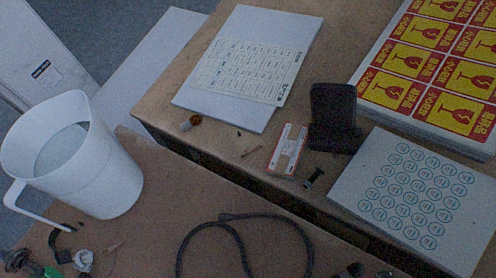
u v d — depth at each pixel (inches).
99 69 80.40
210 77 30.26
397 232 20.62
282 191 25.39
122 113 44.71
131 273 23.58
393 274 20.09
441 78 24.31
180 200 25.46
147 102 31.04
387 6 30.30
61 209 27.41
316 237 22.03
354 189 22.44
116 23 87.63
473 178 21.20
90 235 25.70
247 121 27.12
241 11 33.65
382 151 23.29
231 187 25.05
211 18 34.74
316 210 24.57
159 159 27.68
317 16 31.60
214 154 26.79
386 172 22.53
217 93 29.22
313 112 22.21
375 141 23.75
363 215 21.52
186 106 29.27
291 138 25.20
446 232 20.07
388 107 24.11
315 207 24.18
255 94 28.22
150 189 26.49
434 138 22.92
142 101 31.23
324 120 22.50
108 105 45.97
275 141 26.13
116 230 25.42
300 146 24.73
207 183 25.65
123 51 81.70
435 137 22.72
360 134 24.03
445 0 27.64
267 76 28.88
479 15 26.22
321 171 23.53
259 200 24.09
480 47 24.85
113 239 25.12
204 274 22.45
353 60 28.25
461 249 19.52
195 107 29.00
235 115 27.67
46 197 65.65
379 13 30.11
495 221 19.87
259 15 32.80
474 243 19.54
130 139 29.36
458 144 21.96
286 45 30.16
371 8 30.60
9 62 40.04
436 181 21.57
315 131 23.28
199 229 23.80
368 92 25.06
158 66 47.56
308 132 23.72
